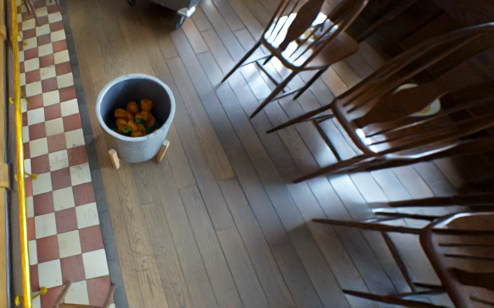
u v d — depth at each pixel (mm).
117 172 1313
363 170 1148
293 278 1006
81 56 1720
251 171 1219
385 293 941
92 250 1162
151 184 1260
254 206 1147
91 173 1331
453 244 604
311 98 1344
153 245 1135
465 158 1105
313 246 1045
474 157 1102
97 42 1767
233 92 1428
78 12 1934
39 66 1742
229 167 1243
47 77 1678
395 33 1454
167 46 1651
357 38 1377
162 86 911
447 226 654
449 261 620
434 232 650
